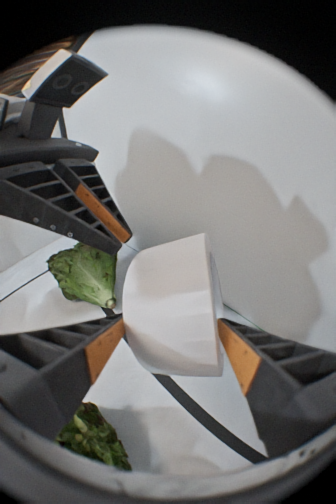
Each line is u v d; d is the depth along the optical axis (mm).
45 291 416
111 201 104
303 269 134
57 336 55
